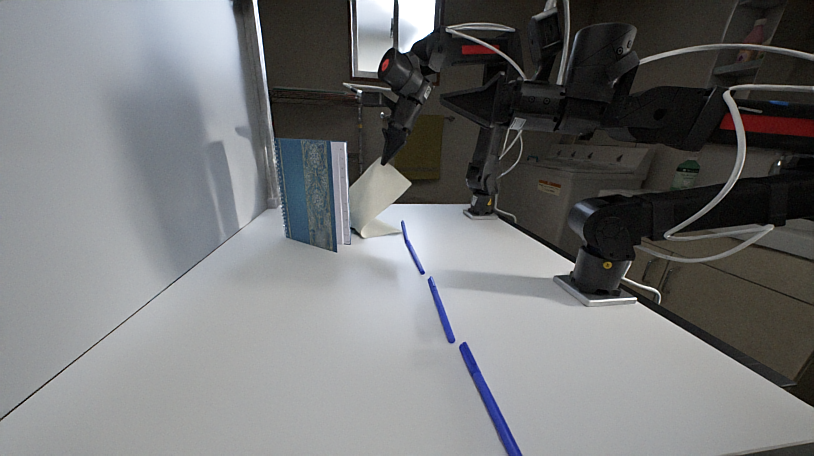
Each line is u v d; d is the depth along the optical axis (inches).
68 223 10.91
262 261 20.01
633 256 14.79
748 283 31.86
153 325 13.15
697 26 53.02
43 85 10.15
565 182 58.70
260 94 30.71
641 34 63.59
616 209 14.51
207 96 21.10
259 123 31.45
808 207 13.12
